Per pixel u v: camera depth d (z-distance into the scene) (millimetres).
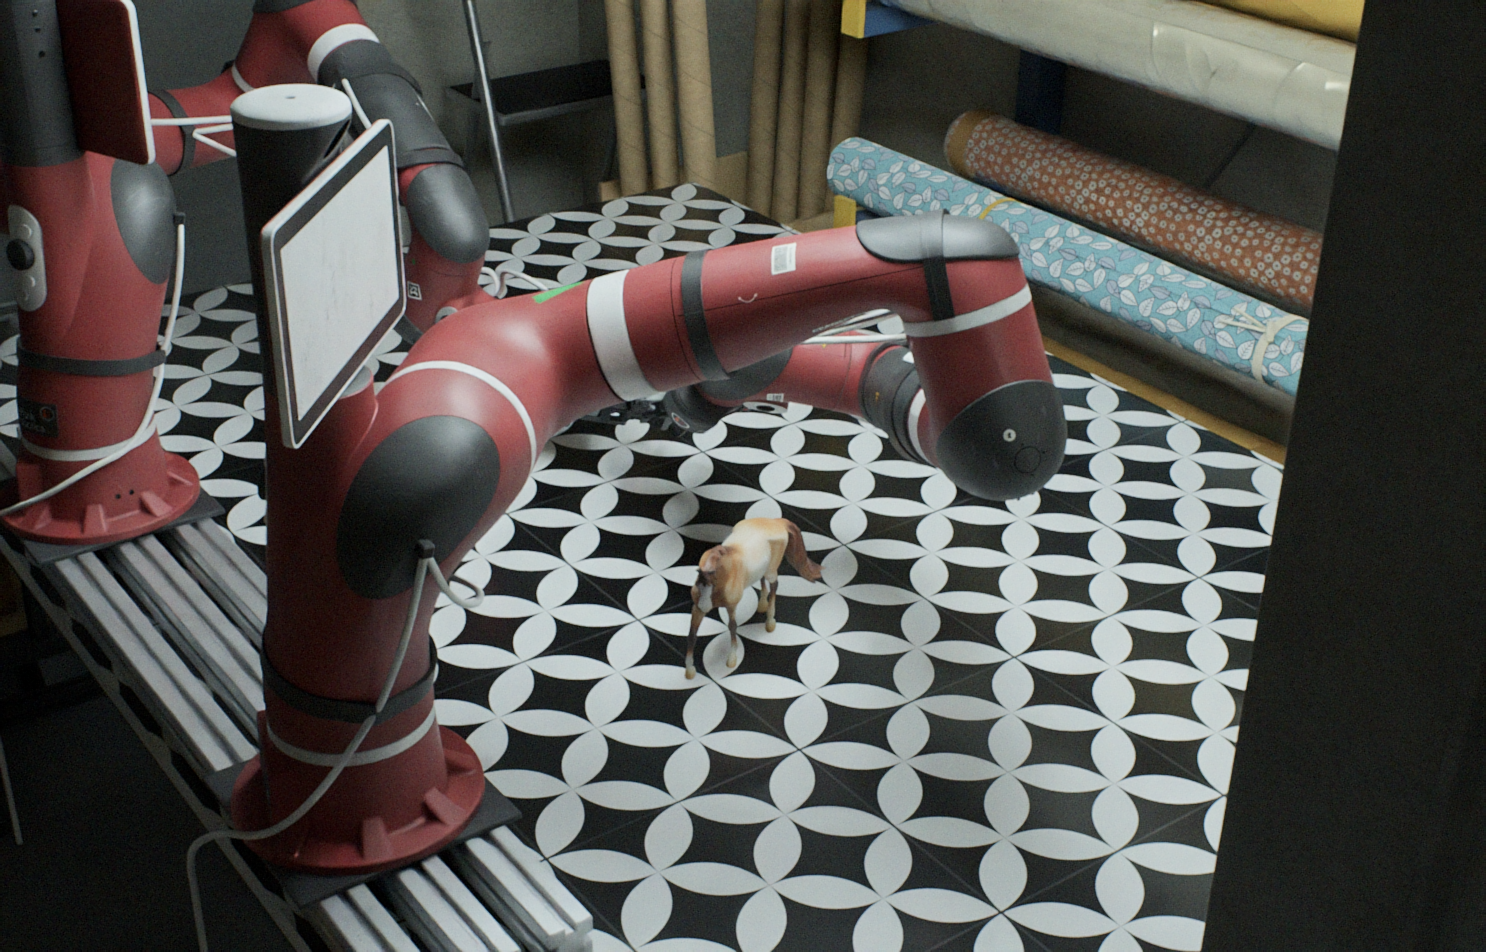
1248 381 2906
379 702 1447
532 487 2166
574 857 1586
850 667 1845
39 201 1833
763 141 3643
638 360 1510
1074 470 2221
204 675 1810
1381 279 809
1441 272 787
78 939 2595
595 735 1740
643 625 1908
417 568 1382
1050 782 1686
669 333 1496
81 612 1887
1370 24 777
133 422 1955
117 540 1953
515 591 1963
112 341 1901
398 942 1433
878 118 3463
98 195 1889
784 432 2300
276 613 1447
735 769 1697
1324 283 831
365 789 1498
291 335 1262
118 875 2714
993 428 1462
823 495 2158
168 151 2176
